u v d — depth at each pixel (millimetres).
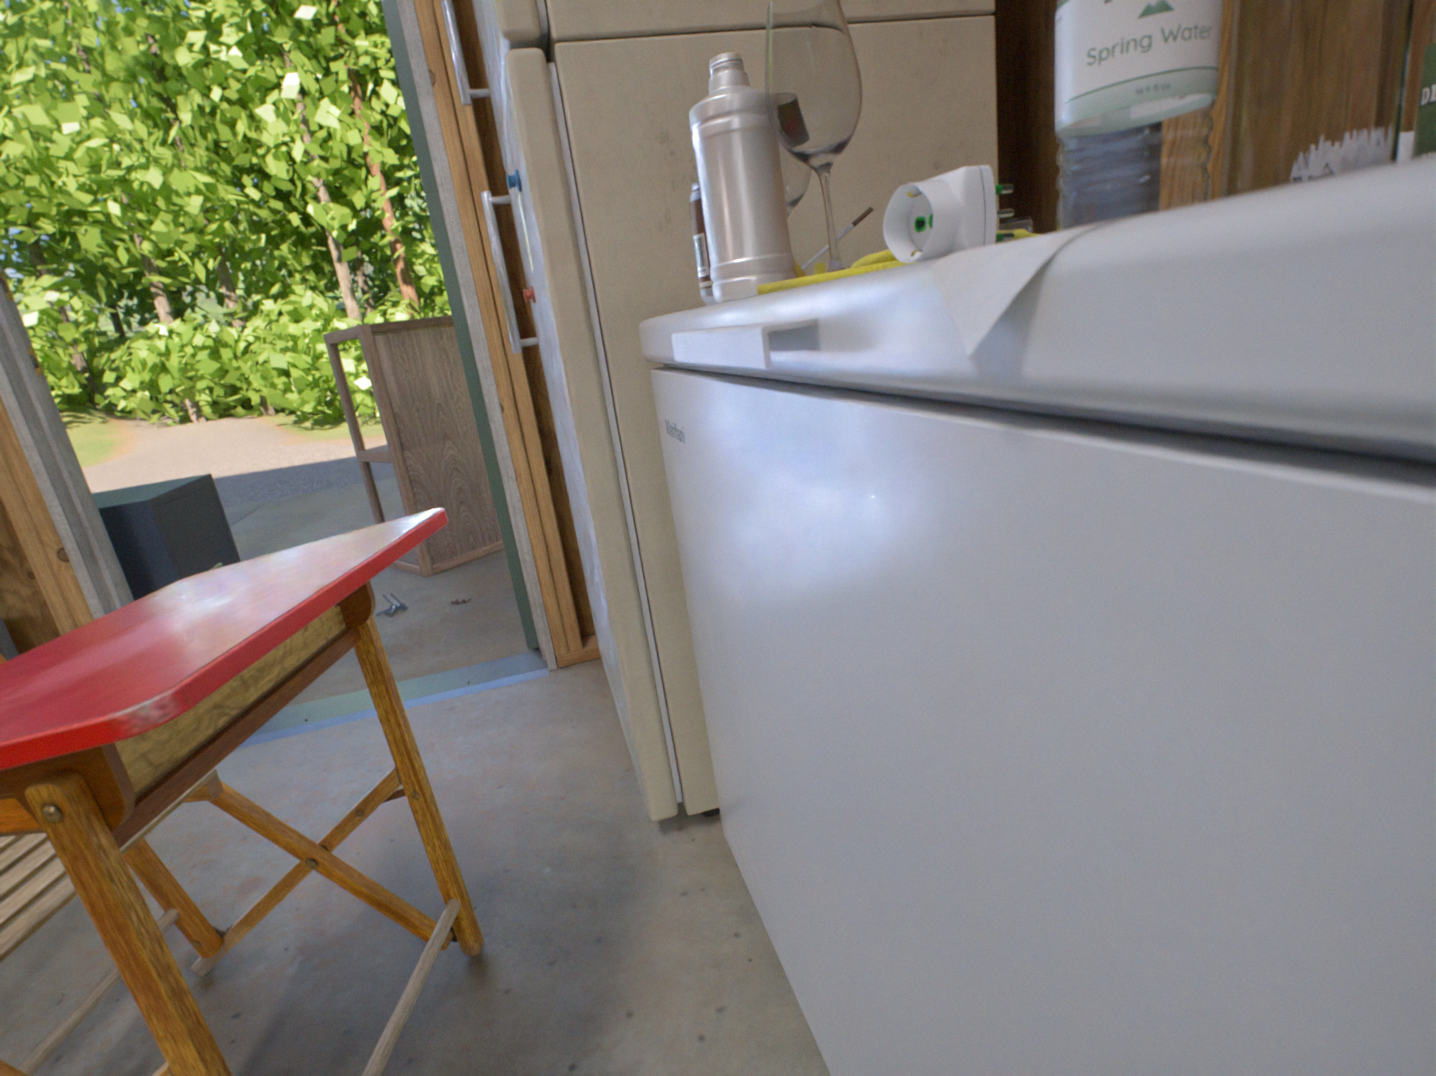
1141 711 237
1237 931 218
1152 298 197
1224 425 210
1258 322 170
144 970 558
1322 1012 196
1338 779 179
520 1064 903
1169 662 222
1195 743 219
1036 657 286
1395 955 174
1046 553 268
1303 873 193
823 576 498
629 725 1249
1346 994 188
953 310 275
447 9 1464
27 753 459
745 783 921
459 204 1650
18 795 536
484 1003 996
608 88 949
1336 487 165
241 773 1681
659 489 1103
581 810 1379
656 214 1003
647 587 1141
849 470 422
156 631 662
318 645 848
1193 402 193
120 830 563
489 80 1444
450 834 1361
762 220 664
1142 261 198
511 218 1765
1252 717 198
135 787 589
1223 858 217
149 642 624
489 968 1051
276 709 753
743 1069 859
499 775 1530
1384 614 161
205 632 599
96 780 529
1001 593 300
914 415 339
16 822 558
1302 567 176
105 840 536
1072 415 269
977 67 1063
